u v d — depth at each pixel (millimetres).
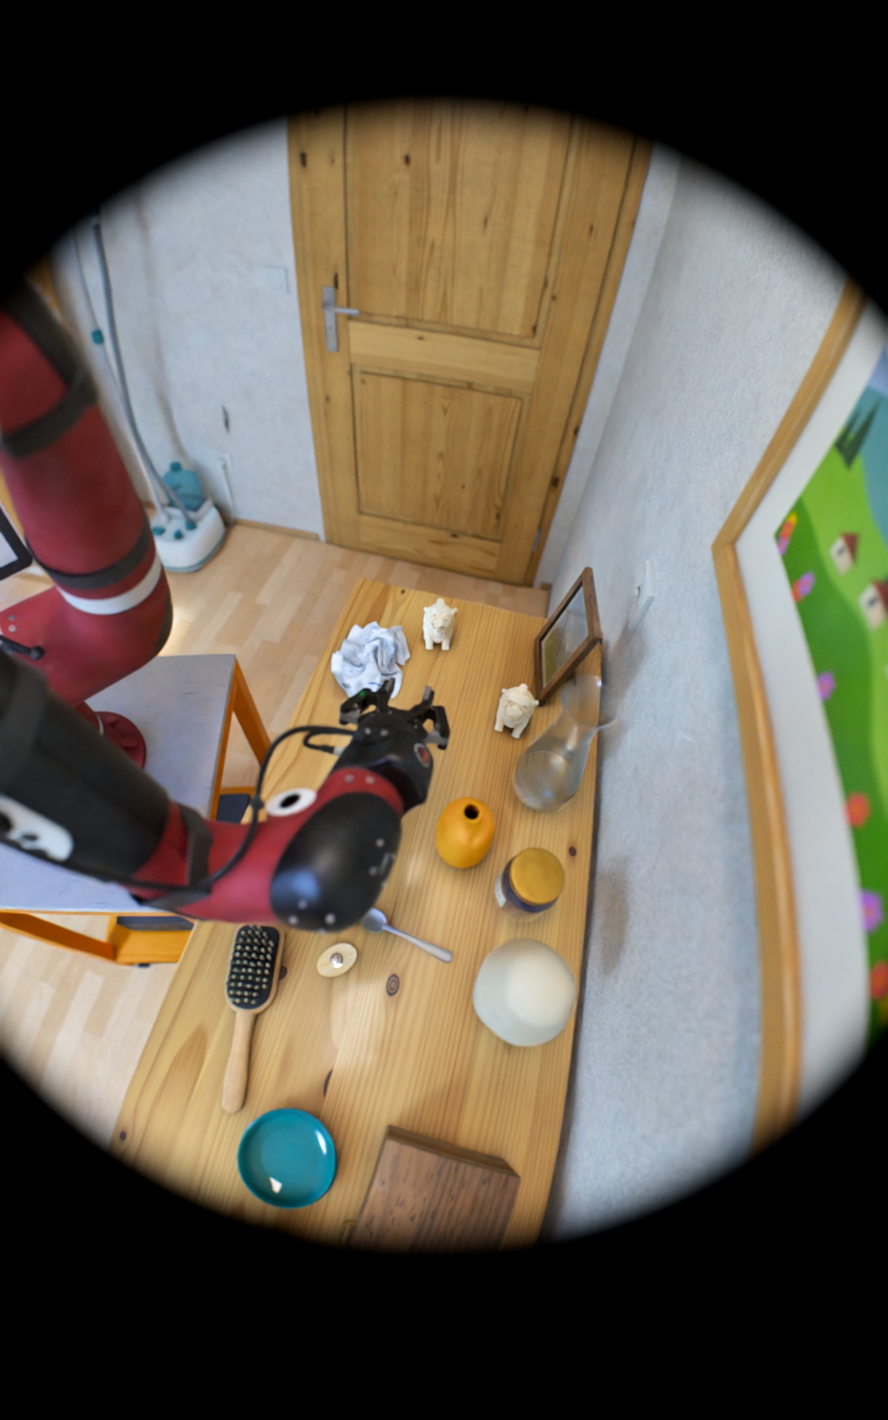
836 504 313
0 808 268
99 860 326
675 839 487
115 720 839
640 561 862
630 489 1064
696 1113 311
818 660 306
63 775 291
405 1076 541
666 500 779
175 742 841
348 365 1683
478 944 634
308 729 479
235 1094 503
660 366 992
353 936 630
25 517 349
